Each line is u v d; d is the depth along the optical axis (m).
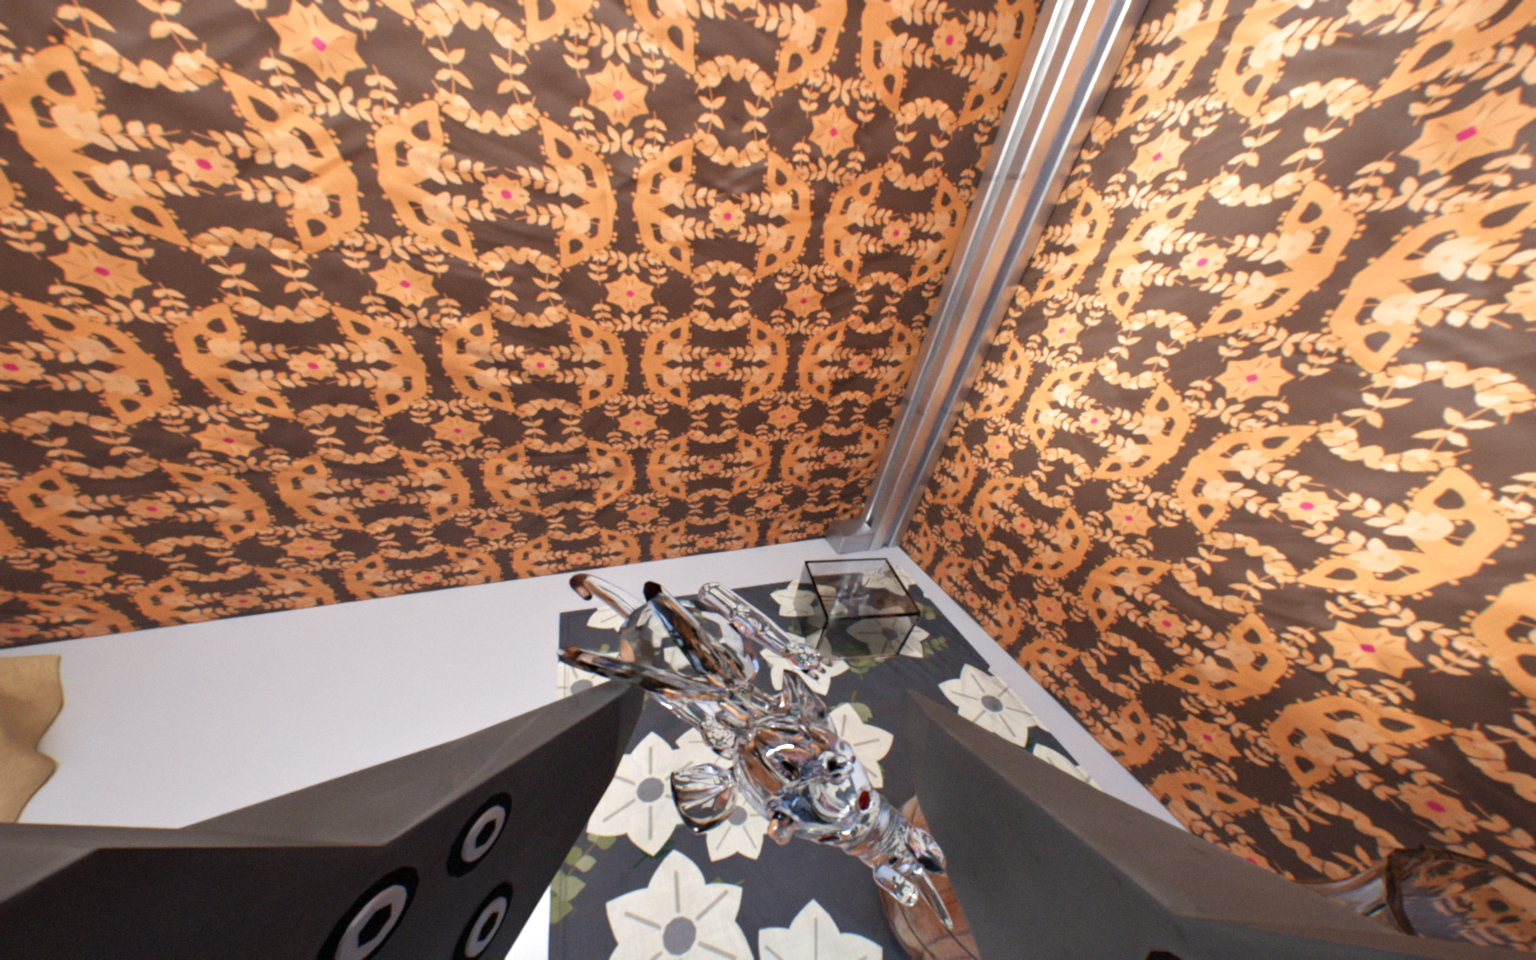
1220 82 0.251
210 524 0.346
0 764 0.271
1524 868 0.198
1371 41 0.205
